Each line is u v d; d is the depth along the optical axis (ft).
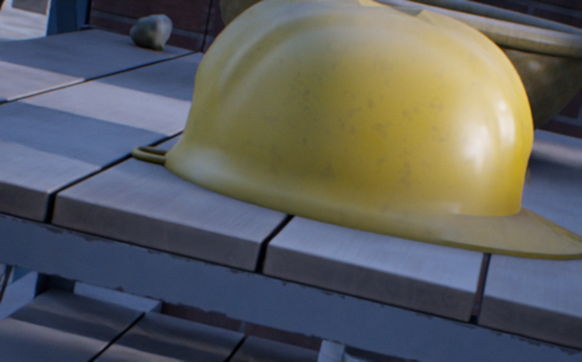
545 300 3.200
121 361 6.012
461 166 3.569
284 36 3.571
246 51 3.591
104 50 5.842
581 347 3.145
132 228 3.198
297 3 3.680
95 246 3.216
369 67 3.510
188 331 6.613
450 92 3.550
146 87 5.081
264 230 3.279
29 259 3.239
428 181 3.540
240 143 3.569
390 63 3.519
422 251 3.422
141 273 3.217
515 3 8.814
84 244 3.218
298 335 9.391
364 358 4.611
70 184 3.352
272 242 3.180
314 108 3.504
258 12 3.694
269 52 3.570
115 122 4.246
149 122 4.375
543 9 8.803
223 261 3.192
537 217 3.867
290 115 3.517
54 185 3.266
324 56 3.523
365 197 3.517
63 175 3.388
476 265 3.399
